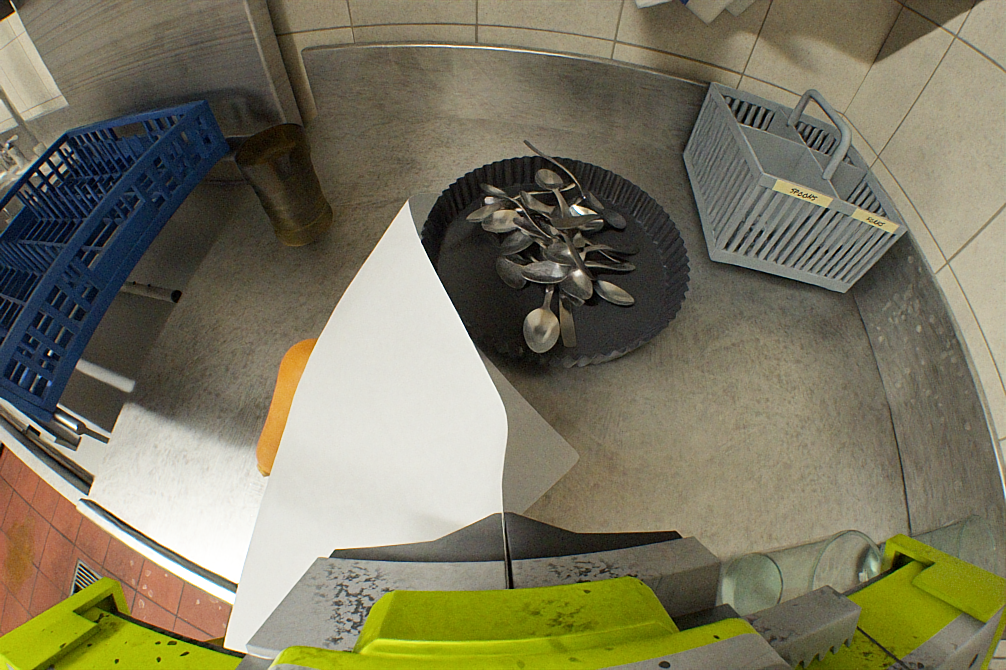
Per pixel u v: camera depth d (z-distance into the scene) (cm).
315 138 53.1
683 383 33.8
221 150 50.8
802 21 34.3
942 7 20.0
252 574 17.2
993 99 17.3
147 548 22.1
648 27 42.1
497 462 15.1
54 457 34.3
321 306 36.7
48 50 36.1
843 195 38.9
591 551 7.0
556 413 32.0
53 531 80.9
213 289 37.5
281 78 51.0
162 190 41.3
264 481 27.6
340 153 50.7
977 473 18.8
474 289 38.2
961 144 22.8
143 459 27.0
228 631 16.1
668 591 5.5
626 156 52.2
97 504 23.9
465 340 18.4
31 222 43.4
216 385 31.6
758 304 39.1
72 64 40.3
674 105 47.7
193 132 43.9
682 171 51.4
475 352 17.9
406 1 43.5
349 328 21.4
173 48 42.0
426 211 34.7
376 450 18.5
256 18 40.5
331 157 50.2
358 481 18.2
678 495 28.4
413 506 17.0
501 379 33.2
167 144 39.8
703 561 5.7
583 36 45.2
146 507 24.8
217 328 34.9
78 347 31.3
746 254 41.2
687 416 32.1
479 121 55.5
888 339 33.8
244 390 31.6
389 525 17.0
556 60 45.8
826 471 29.0
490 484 15.0
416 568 6.2
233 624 16.1
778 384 33.9
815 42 35.9
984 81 17.8
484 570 6.2
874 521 25.9
